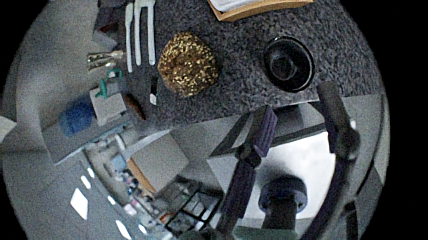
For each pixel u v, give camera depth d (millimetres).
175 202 2334
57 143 637
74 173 2249
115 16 208
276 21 66
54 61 172
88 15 129
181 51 130
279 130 600
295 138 197
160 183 1465
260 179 291
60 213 571
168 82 179
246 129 1071
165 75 165
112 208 4140
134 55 243
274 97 121
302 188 182
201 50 126
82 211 1354
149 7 131
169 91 229
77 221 899
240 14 72
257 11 64
